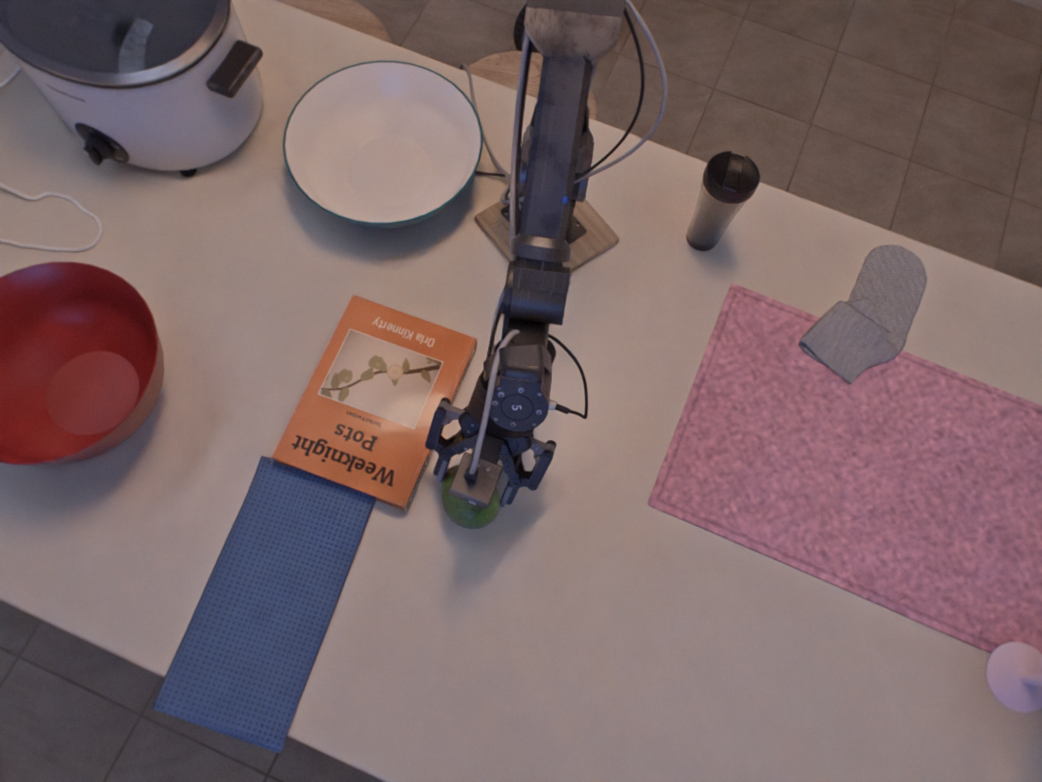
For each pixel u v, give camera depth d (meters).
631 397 0.983
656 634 0.885
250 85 1.029
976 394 1.003
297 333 0.991
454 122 1.070
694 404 0.979
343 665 0.857
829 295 1.048
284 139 1.000
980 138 2.297
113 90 0.900
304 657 0.853
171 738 1.643
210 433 0.940
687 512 0.931
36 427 0.913
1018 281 1.070
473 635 0.875
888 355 1.007
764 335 1.018
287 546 0.894
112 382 0.951
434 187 1.061
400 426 0.926
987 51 2.415
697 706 0.860
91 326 0.952
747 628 0.892
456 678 0.858
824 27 2.416
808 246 1.073
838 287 1.053
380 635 0.870
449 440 0.869
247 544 0.894
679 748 0.845
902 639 0.896
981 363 1.024
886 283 1.054
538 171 0.678
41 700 1.655
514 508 0.927
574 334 1.009
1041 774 0.854
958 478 0.963
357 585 0.887
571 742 0.841
